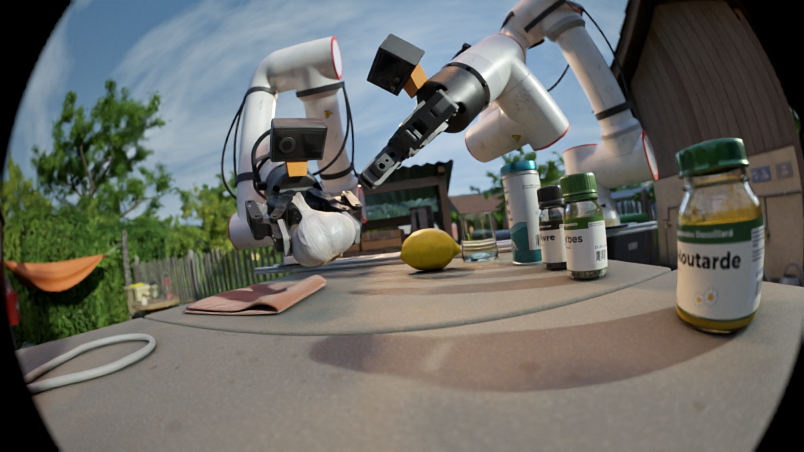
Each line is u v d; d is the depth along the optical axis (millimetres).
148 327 155
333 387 95
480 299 210
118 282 2219
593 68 363
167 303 1922
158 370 84
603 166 457
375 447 58
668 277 132
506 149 395
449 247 403
